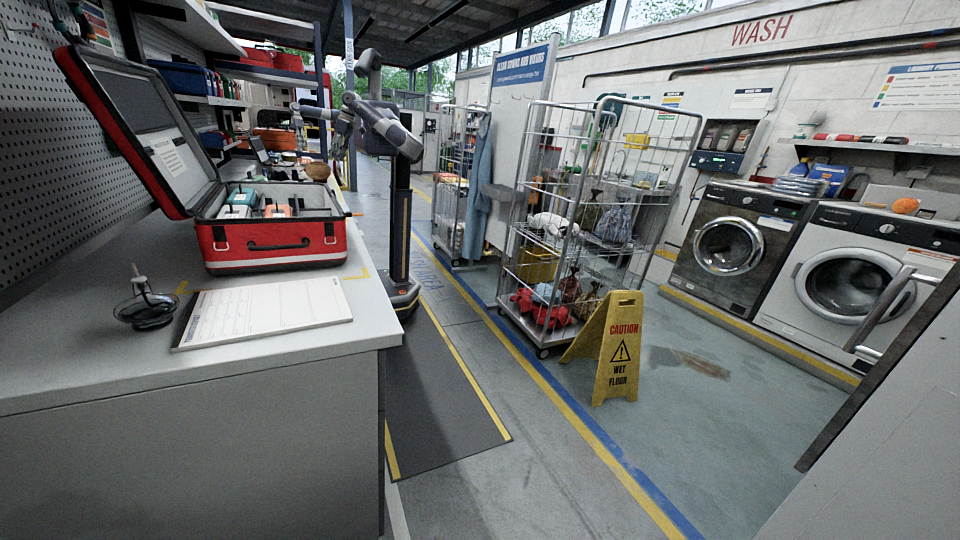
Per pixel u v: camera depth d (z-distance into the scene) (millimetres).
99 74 645
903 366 720
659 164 3757
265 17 2268
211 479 623
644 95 3857
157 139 797
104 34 1060
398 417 1526
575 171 4312
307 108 2047
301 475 712
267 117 8314
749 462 1501
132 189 1152
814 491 870
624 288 3193
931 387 688
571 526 1175
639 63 3886
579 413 1666
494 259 3556
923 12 2099
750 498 1342
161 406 527
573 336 2022
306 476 719
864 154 2368
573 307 2267
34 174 748
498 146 2513
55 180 808
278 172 1904
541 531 1150
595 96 4505
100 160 989
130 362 516
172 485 594
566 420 1617
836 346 2109
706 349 2338
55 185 807
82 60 550
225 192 1044
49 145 799
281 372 589
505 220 2505
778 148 2798
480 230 2820
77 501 536
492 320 2403
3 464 470
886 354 742
